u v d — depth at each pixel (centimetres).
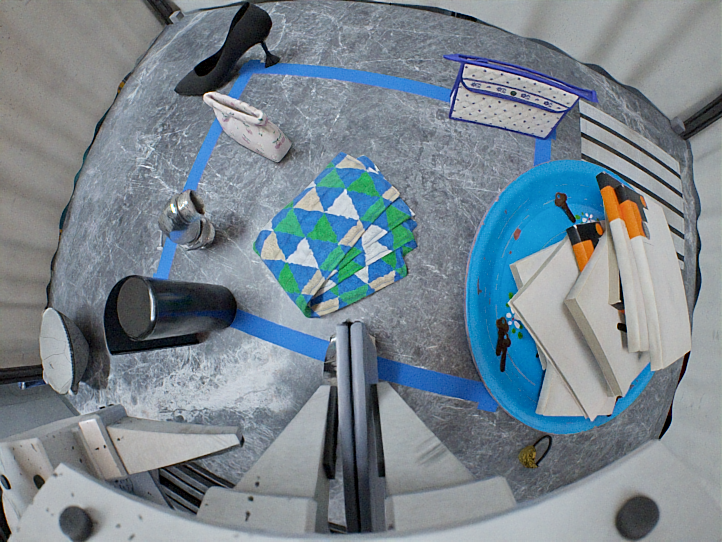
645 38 25.9
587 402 26.9
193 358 38.0
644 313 21.3
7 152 22.4
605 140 38.0
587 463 31.9
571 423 30.6
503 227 35.7
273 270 35.2
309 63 43.1
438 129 39.9
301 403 36.4
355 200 35.8
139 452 6.1
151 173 42.6
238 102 31.3
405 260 37.9
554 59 40.9
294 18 45.3
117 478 5.2
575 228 28.0
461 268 37.3
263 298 38.4
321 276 35.0
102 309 40.2
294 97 42.2
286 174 40.5
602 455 31.8
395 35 42.9
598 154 37.8
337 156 38.6
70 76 31.0
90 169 44.8
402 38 42.8
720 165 26.9
